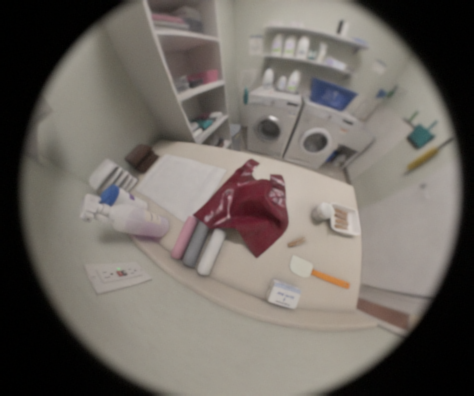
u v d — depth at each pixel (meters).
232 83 1.304
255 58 1.016
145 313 0.072
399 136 0.509
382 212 0.629
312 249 0.284
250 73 1.240
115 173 0.338
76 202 0.147
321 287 0.218
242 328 0.114
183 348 0.050
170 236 0.322
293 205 0.369
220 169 0.469
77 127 0.189
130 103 0.392
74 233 0.083
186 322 0.092
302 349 0.069
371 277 0.489
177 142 0.629
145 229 0.237
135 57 0.210
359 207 1.044
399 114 0.453
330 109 0.827
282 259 0.278
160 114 0.535
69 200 0.124
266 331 0.114
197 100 0.884
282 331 0.116
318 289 0.217
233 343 0.079
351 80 0.736
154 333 0.053
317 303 0.194
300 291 0.202
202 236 0.291
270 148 1.631
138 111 0.463
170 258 0.252
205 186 0.425
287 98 0.921
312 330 0.114
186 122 0.548
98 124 0.281
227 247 0.305
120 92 0.308
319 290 0.215
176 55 0.445
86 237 0.104
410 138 0.374
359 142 1.011
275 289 0.212
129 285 0.096
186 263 0.246
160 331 0.059
